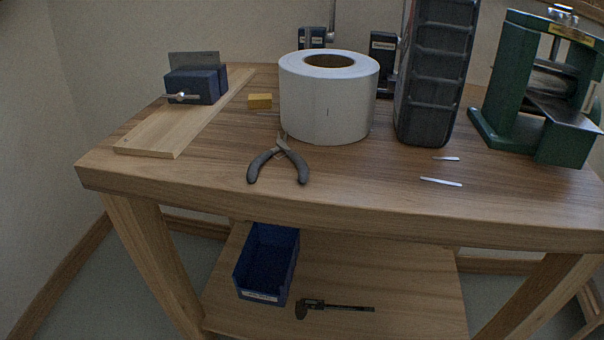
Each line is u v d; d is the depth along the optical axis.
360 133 0.440
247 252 0.890
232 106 0.555
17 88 0.754
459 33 0.321
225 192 0.358
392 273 0.911
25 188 0.841
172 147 0.411
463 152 0.425
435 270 0.910
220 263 0.948
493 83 0.454
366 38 0.715
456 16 0.310
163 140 0.429
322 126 0.415
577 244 0.295
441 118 0.391
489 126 0.463
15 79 0.738
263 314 0.802
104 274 1.117
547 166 0.395
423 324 0.757
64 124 1.003
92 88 0.971
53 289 0.959
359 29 0.705
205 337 0.796
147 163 0.400
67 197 1.056
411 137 0.420
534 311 0.418
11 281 0.763
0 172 0.727
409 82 0.385
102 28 0.821
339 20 0.702
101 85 0.956
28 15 0.722
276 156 0.413
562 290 0.374
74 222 1.102
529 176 0.373
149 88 0.927
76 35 0.849
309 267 0.940
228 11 0.738
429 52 0.344
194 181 0.366
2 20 0.624
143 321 0.963
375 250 0.992
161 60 0.859
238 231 1.067
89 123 1.078
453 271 0.901
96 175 0.398
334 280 0.898
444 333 0.727
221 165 0.395
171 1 0.742
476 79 0.706
